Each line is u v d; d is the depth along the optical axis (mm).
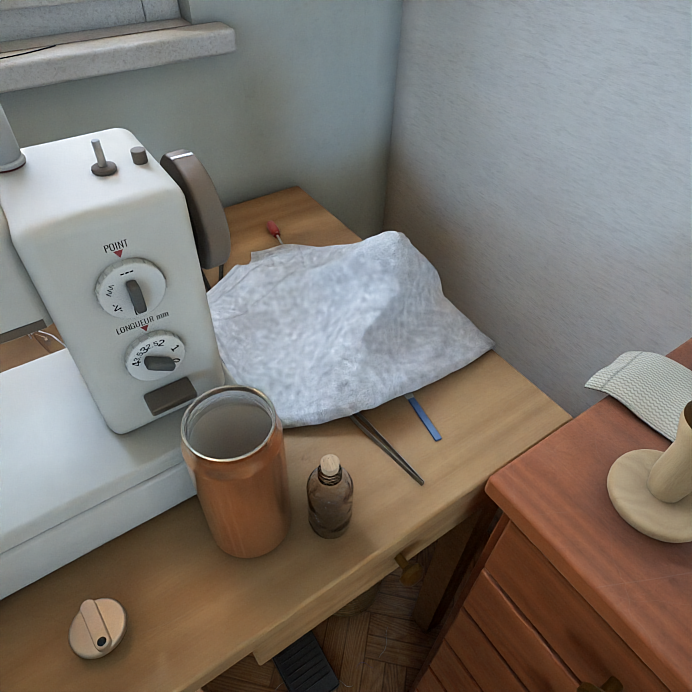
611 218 669
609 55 593
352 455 529
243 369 581
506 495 383
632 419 433
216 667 399
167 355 396
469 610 538
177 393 417
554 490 385
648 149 598
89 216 309
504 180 791
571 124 664
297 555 457
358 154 959
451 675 665
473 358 614
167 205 330
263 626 417
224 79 737
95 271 328
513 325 899
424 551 1207
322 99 846
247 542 427
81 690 384
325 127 882
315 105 846
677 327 652
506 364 622
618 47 582
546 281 800
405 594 1140
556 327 819
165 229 338
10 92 607
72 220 305
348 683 1021
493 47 716
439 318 623
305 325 624
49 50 587
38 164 345
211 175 817
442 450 536
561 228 739
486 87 752
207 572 445
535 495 382
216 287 677
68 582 436
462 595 582
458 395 587
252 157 838
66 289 324
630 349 722
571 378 835
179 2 679
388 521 481
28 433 439
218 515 396
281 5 720
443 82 816
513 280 857
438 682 724
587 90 630
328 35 785
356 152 953
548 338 843
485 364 621
